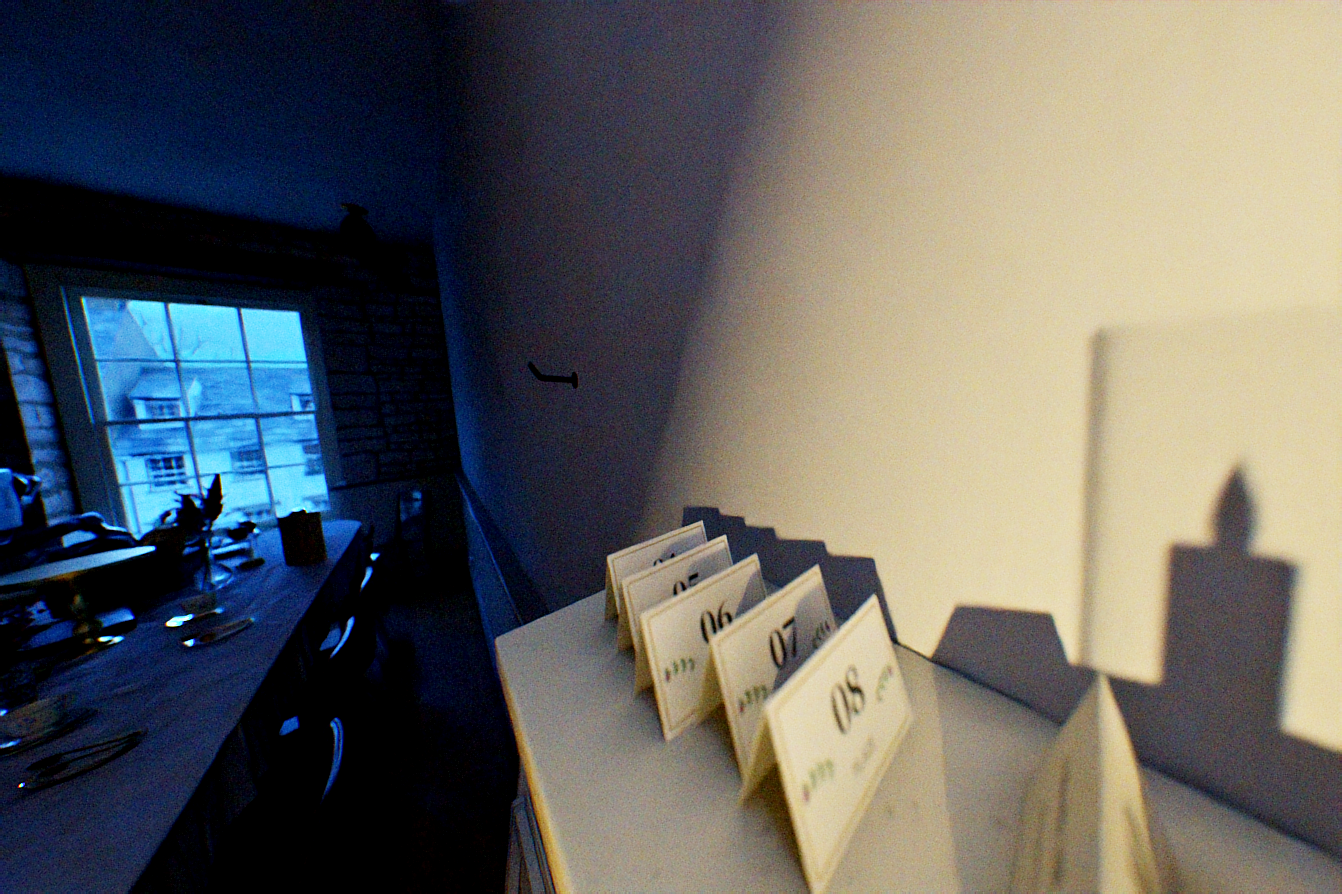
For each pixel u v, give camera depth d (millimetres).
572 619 272
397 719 2020
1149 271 133
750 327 296
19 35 1522
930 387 196
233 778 976
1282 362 115
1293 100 109
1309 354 111
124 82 1754
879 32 197
